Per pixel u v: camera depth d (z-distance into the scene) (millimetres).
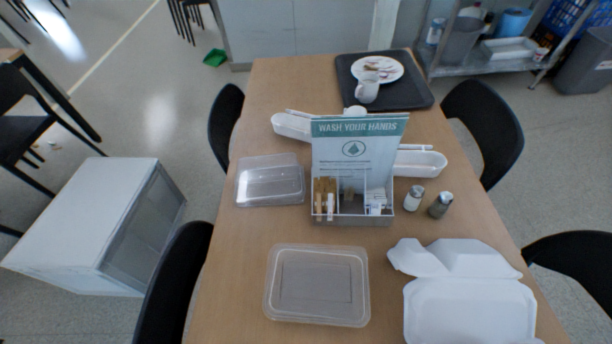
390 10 1895
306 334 589
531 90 2206
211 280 680
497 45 2259
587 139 1836
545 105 2080
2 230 1374
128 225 1244
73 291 1394
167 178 1536
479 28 2040
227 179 890
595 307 1227
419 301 526
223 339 595
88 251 1109
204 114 2352
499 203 1579
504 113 928
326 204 744
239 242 740
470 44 2016
